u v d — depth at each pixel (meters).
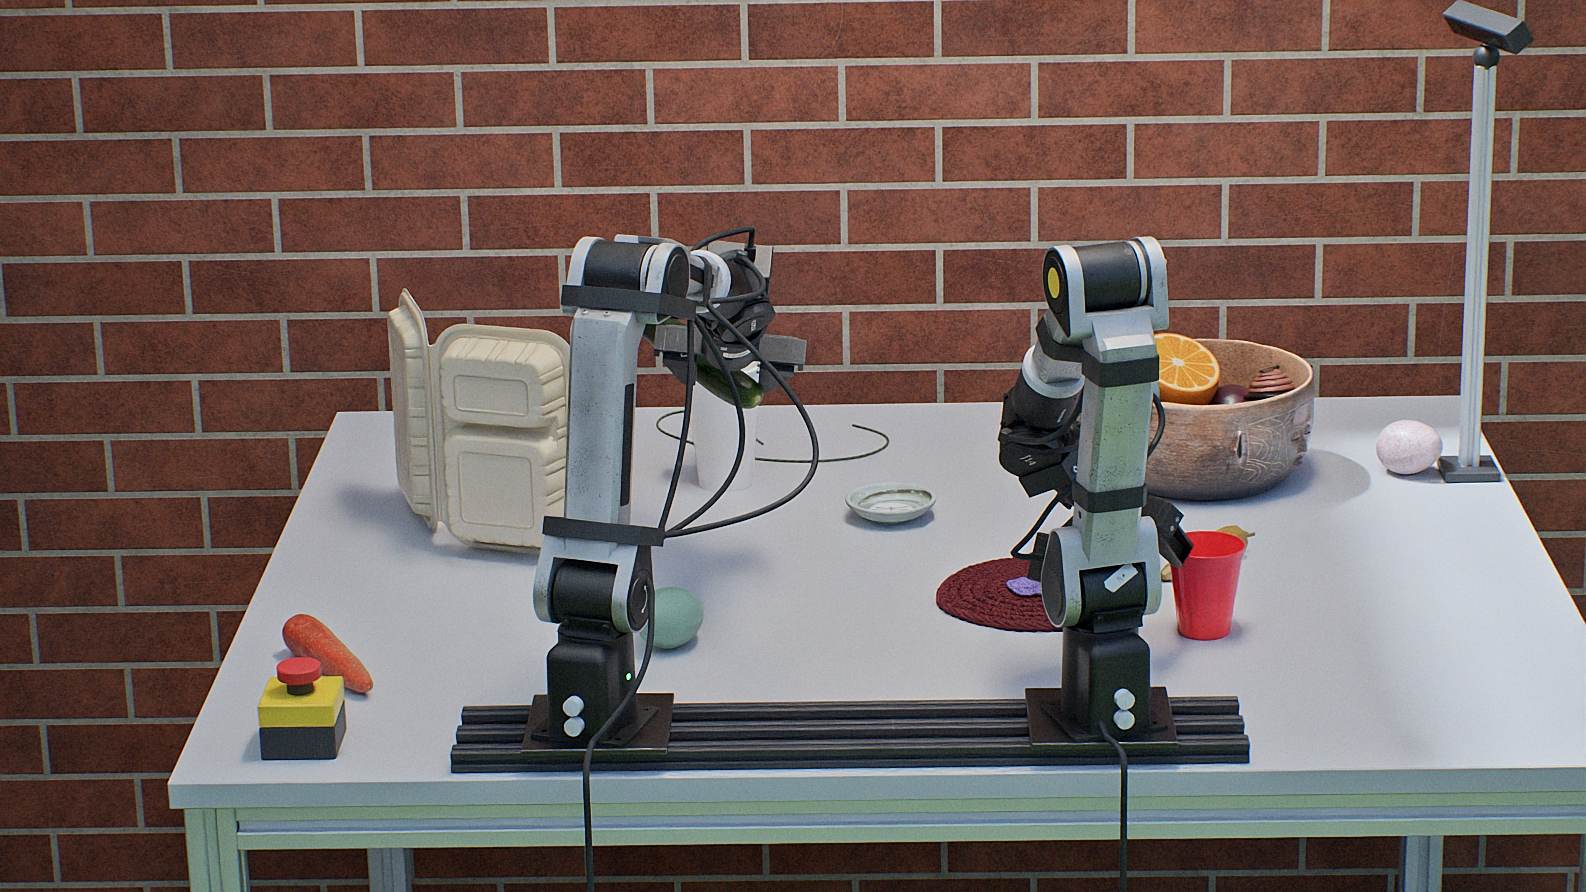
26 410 4.237
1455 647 3.334
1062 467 3.184
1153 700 3.158
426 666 3.341
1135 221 4.135
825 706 3.176
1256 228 4.135
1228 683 3.261
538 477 3.558
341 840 3.119
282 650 3.388
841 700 3.241
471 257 4.164
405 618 3.463
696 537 3.668
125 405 4.232
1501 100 4.080
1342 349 4.180
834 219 4.141
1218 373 3.833
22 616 4.323
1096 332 2.963
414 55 4.087
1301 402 3.723
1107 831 3.105
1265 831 3.103
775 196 4.133
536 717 3.149
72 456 4.254
